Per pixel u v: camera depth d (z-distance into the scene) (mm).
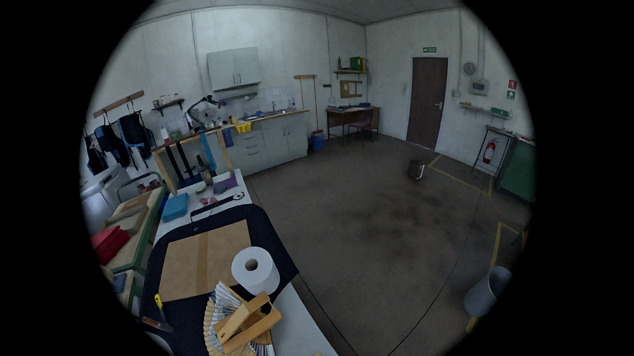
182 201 756
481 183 1674
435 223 1310
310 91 3062
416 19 1894
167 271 401
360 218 1559
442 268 895
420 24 1894
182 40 1495
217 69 1811
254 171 2625
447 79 2024
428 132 2819
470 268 791
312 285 1007
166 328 211
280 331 284
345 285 978
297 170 2576
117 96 1232
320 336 269
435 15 1555
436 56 1994
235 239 564
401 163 2479
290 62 2584
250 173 2599
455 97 2030
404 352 479
